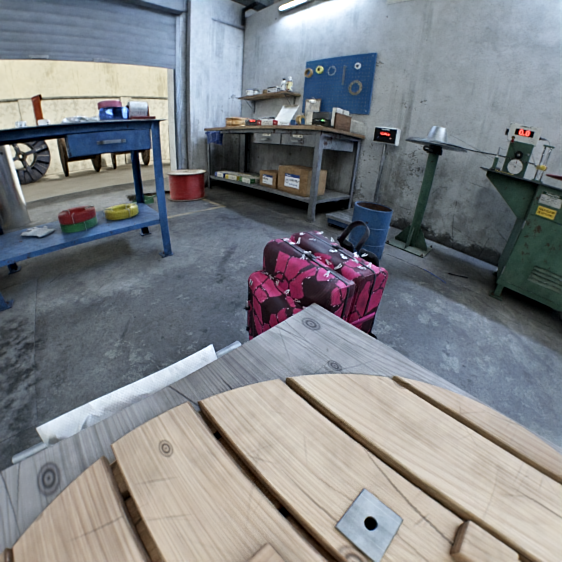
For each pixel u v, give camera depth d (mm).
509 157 1142
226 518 151
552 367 823
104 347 826
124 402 303
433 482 175
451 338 1004
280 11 2305
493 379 791
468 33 1316
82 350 795
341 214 2225
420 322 1101
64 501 136
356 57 1999
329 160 2705
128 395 307
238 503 162
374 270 602
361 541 137
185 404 239
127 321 968
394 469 200
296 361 351
